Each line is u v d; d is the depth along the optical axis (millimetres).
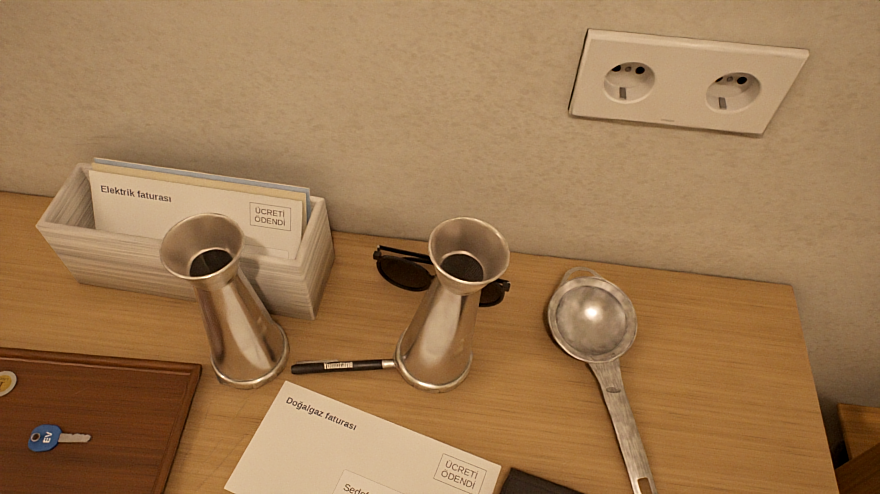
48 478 571
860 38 474
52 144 696
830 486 585
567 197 653
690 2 470
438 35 521
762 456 600
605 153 599
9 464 578
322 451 596
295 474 583
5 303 683
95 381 625
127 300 688
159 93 615
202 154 676
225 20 538
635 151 592
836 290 714
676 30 489
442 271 486
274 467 586
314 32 535
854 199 602
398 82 565
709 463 596
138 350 654
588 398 631
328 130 623
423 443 601
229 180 640
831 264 680
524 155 615
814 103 525
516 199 666
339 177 676
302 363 641
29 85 630
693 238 677
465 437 607
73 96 633
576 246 714
